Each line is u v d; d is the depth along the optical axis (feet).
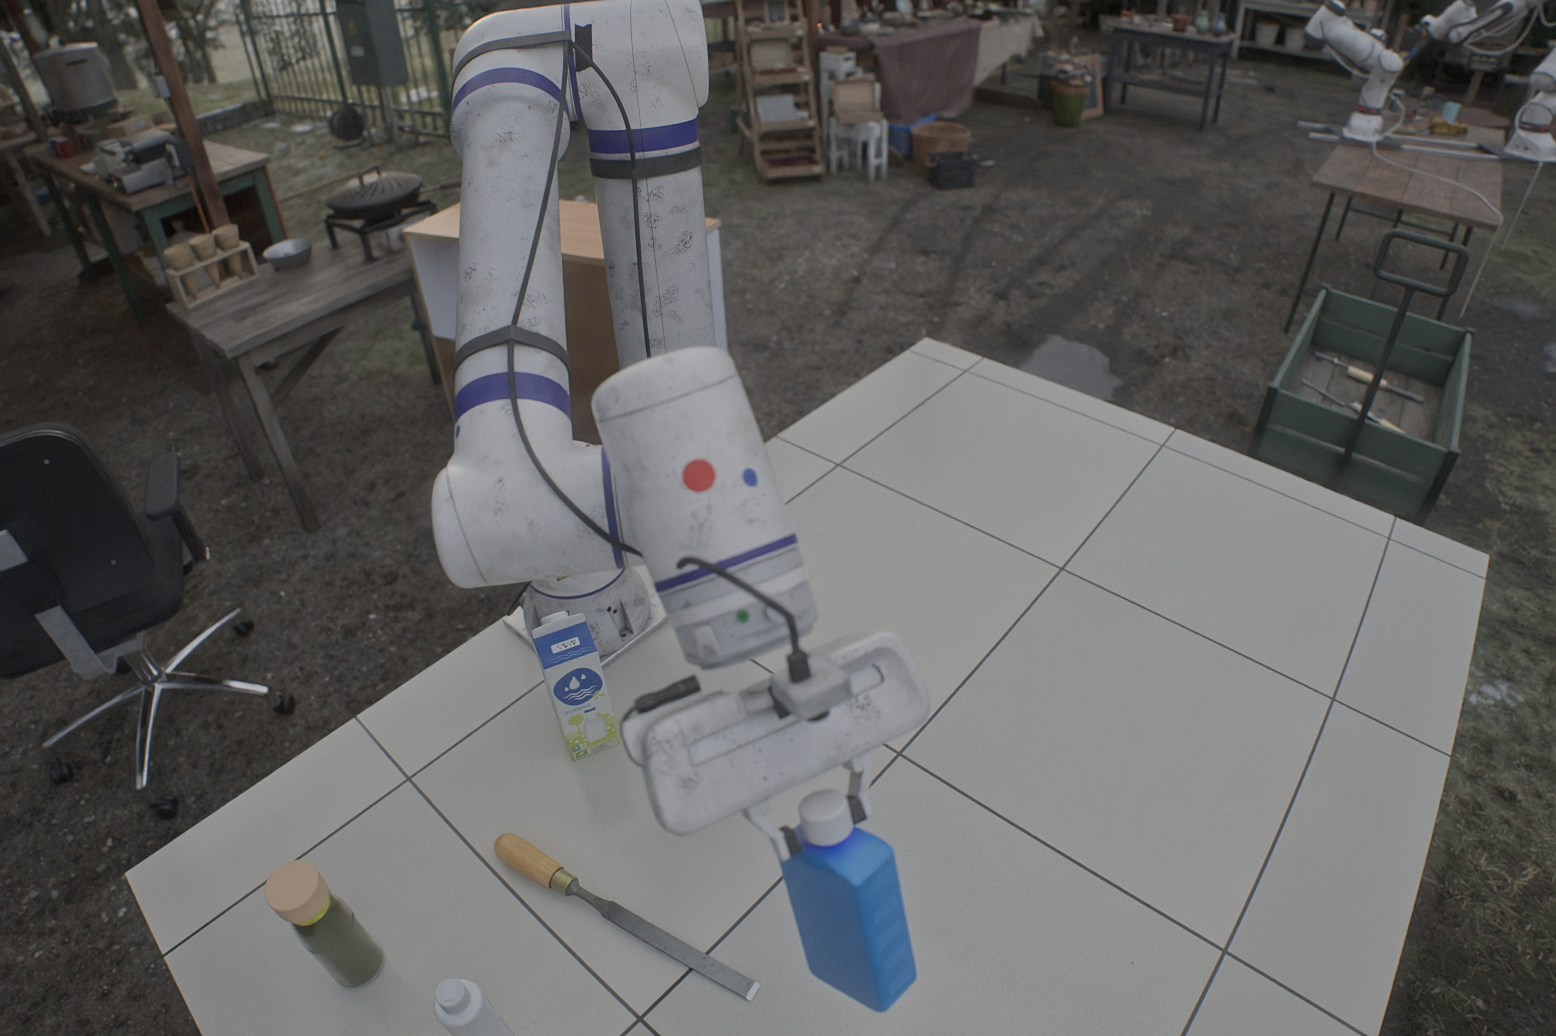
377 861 3.395
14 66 16.355
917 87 18.365
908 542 4.888
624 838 3.480
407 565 8.454
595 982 2.984
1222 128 21.535
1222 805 3.399
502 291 2.369
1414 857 3.087
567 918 3.195
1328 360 8.939
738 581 1.601
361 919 3.181
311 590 8.204
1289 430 7.840
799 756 1.814
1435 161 10.750
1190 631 4.214
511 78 2.715
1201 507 5.002
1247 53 32.707
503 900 3.258
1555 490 8.492
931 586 4.595
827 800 1.839
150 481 5.849
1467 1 10.833
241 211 12.620
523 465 2.142
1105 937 2.998
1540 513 8.186
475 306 2.365
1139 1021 2.728
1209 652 4.091
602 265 7.081
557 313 2.460
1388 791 3.346
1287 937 2.901
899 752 3.764
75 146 13.931
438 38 20.359
